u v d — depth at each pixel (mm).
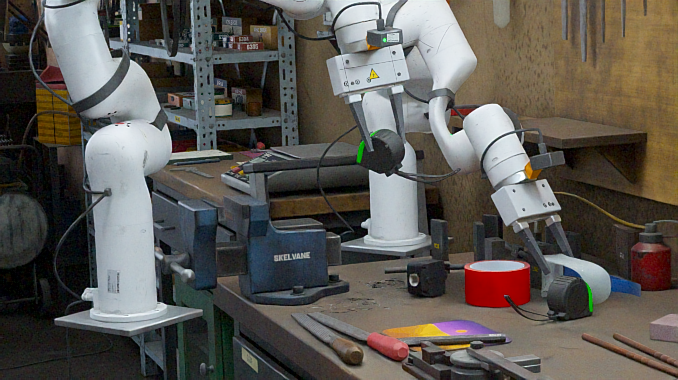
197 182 4011
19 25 9393
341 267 3039
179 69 6255
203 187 3916
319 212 3688
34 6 9502
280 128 5027
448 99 2843
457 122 3357
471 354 2148
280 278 2752
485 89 3526
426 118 3155
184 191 4059
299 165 3583
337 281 2817
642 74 2805
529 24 3292
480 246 2981
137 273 2592
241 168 3884
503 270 2729
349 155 3625
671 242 2823
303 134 4806
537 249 2638
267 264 2741
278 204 3654
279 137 5045
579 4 3005
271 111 4902
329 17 4454
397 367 2278
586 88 3006
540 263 2637
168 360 4621
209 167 4302
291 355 2530
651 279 2716
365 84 2563
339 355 2323
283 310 2681
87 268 7825
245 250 2742
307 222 2785
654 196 2799
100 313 2609
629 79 2849
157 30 5671
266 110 4942
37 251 6585
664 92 2739
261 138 5239
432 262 2731
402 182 3176
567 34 3010
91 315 2618
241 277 2789
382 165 2585
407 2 2839
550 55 3213
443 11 2842
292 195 3725
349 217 3746
